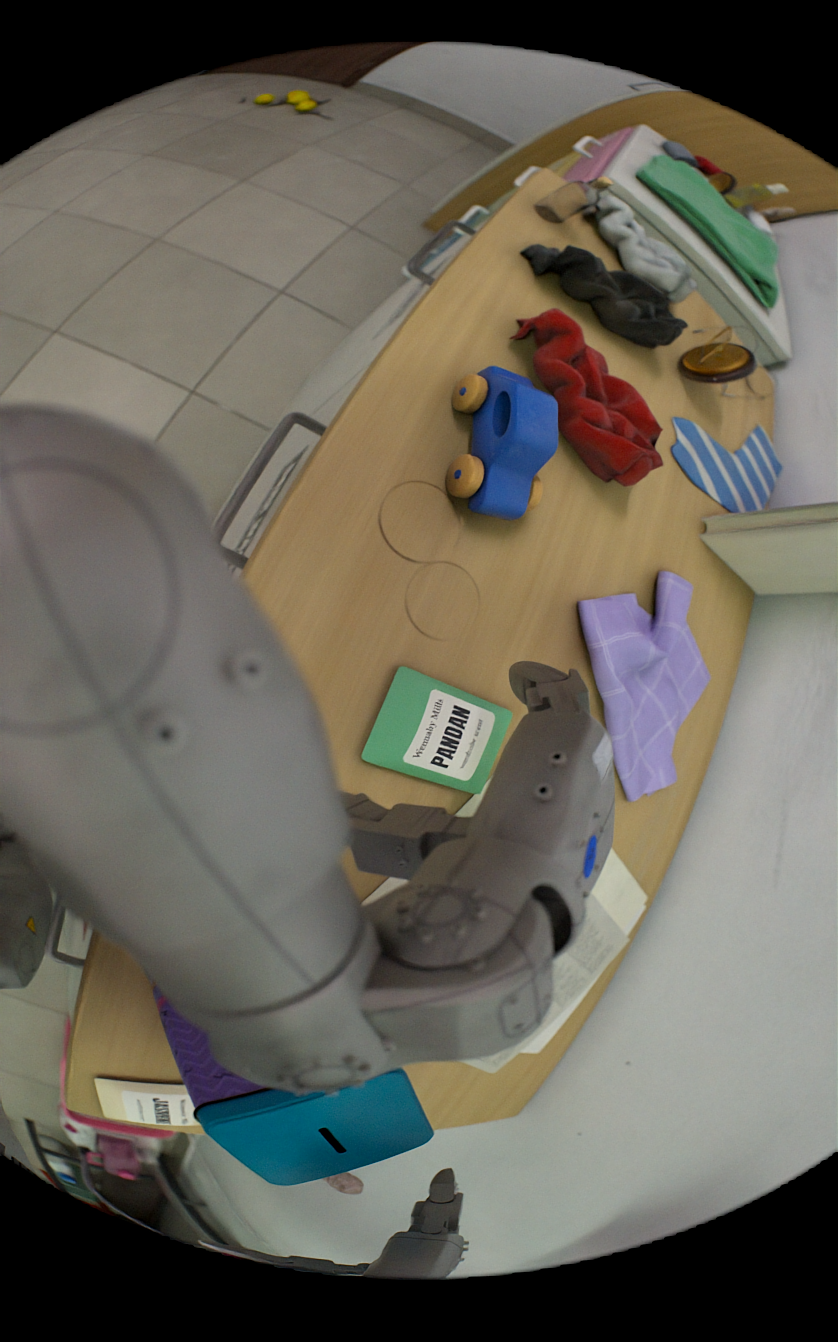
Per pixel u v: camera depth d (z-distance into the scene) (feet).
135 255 3.070
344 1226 1.528
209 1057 0.661
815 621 1.763
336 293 3.978
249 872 0.296
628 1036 1.538
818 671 1.682
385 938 0.449
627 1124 1.256
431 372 1.237
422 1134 0.667
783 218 2.470
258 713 0.302
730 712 1.937
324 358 3.986
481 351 1.307
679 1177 0.882
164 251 3.187
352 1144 0.601
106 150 2.429
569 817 0.595
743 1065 1.127
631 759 1.570
